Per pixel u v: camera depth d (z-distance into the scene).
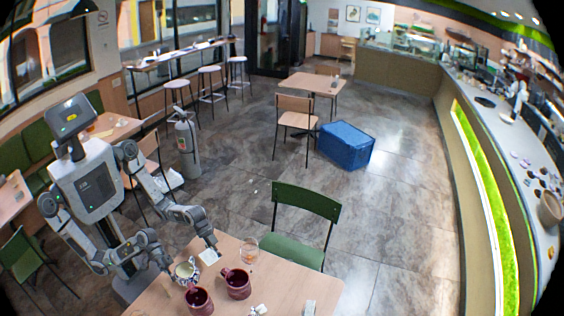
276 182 1.433
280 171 2.882
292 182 2.726
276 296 0.922
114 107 2.947
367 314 1.493
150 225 2.134
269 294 0.929
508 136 1.666
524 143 1.581
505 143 1.542
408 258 1.874
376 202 2.469
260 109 4.305
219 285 0.953
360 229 2.177
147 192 1.094
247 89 5.165
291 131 3.673
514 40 4.055
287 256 1.433
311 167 2.957
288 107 2.630
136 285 1.361
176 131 2.427
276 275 1.007
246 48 5.937
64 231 0.739
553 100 2.356
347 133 2.992
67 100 0.720
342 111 4.351
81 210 0.838
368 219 2.277
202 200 2.454
